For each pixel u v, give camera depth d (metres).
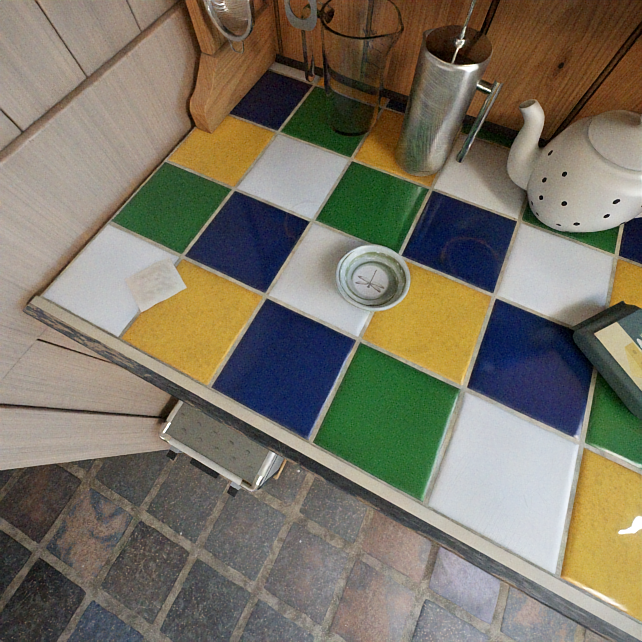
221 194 0.446
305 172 0.461
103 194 0.436
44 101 0.341
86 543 1.072
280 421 0.334
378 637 0.980
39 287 0.410
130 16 0.381
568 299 0.385
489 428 0.330
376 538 1.076
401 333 0.369
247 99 0.519
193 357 0.359
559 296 0.386
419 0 0.400
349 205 0.438
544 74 0.406
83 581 1.035
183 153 0.475
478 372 0.352
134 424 0.752
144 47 0.401
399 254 0.411
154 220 0.429
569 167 0.344
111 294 0.388
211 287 0.392
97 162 0.409
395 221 0.428
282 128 0.496
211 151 0.476
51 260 0.410
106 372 0.605
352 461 0.319
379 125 0.496
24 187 0.349
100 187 0.427
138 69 0.406
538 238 0.418
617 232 0.422
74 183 0.395
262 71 0.535
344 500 1.118
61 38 0.333
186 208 0.437
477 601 1.013
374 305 0.368
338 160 0.469
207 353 0.361
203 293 0.389
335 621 0.995
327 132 0.491
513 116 0.464
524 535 0.295
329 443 0.325
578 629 0.988
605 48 0.362
